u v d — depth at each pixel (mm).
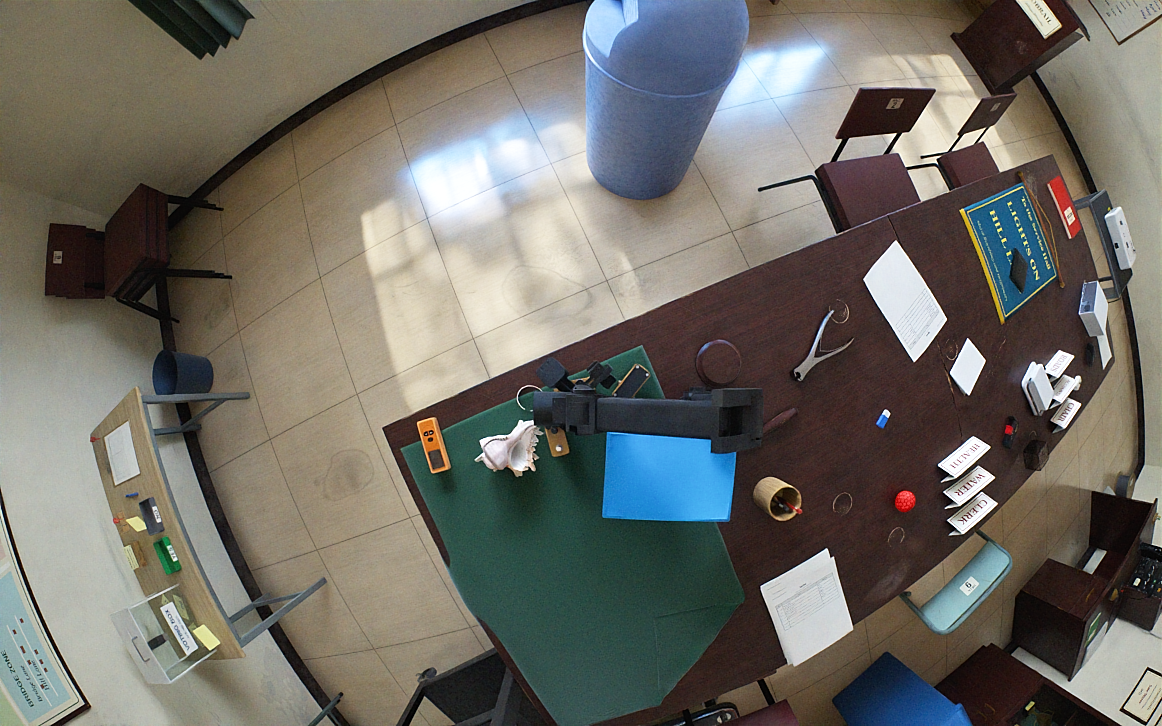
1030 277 970
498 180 1740
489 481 967
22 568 402
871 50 1754
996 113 1025
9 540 386
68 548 680
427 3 1416
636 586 960
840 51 1753
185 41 787
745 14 782
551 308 1727
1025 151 1741
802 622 938
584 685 954
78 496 830
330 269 1736
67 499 763
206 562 1441
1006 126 1745
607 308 1726
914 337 968
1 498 405
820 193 1301
